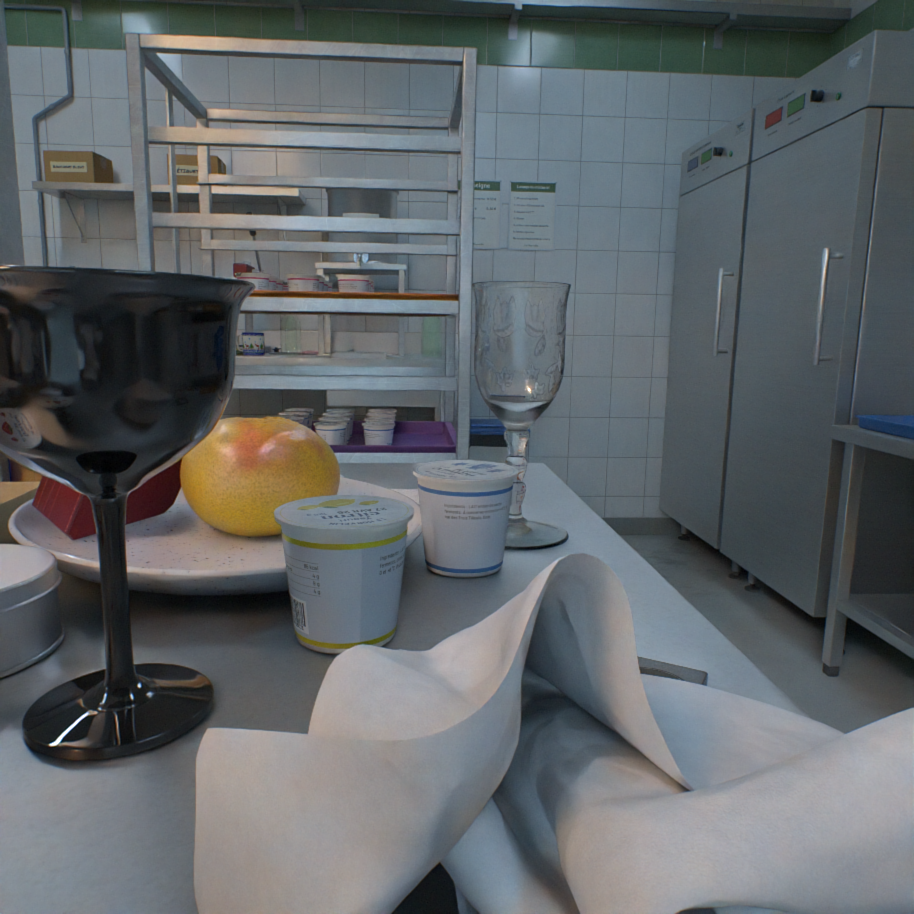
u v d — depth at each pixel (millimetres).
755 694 324
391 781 147
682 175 3414
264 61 3259
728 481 2918
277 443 488
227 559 466
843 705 2051
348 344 3456
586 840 157
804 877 137
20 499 524
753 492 2709
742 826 140
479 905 178
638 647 371
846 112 2149
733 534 2872
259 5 3219
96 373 233
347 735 179
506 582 463
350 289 1457
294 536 347
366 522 346
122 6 3182
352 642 354
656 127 3421
